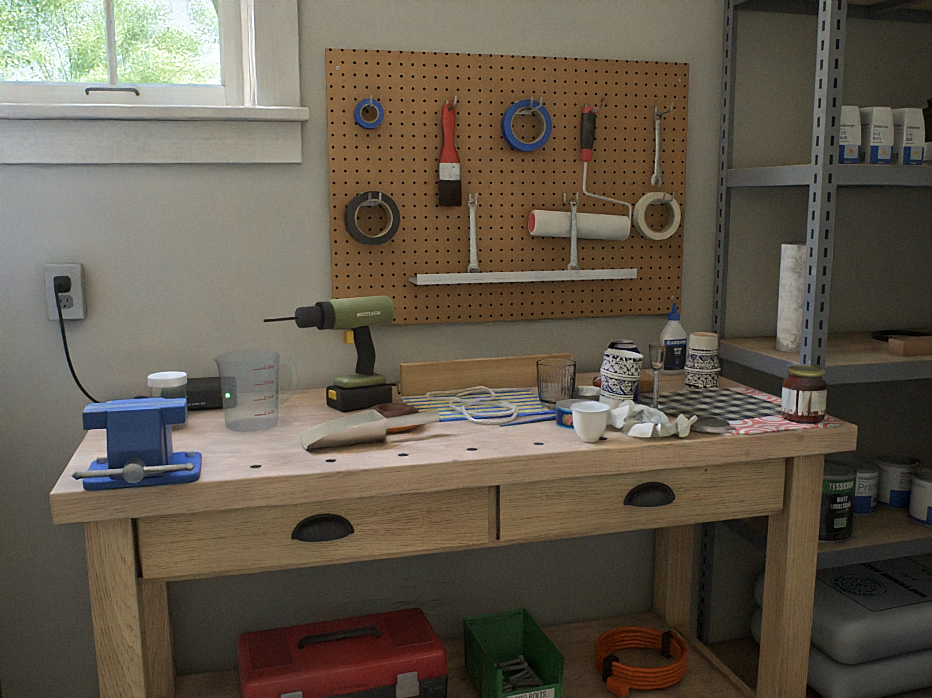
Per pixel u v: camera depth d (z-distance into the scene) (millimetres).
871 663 2043
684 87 2046
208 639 1992
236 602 1995
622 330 2135
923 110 2104
